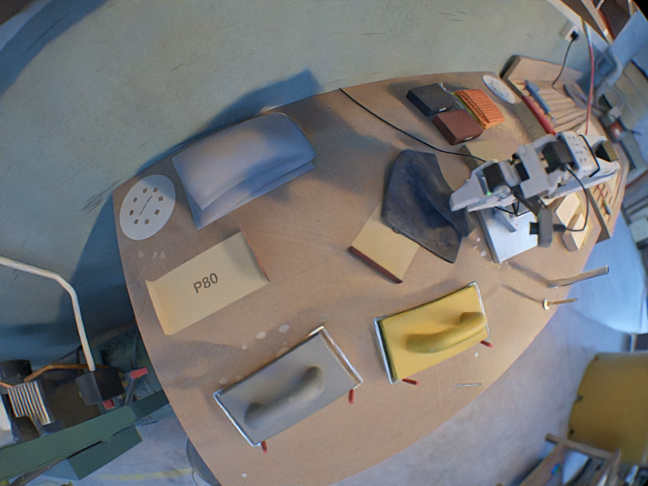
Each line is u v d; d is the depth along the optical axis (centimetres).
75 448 15.8
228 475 24.7
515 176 20.5
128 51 17.7
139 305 31.3
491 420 95.5
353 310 31.9
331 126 39.9
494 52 41.9
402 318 29.5
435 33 33.6
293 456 26.1
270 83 35.3
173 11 16.3
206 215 34.2
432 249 33.8
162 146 35.8
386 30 31.3
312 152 34.7
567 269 33.6
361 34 31.1
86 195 33.0
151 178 36.9
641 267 121.4
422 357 28.1
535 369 102.4
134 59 19.3
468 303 29.9
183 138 37.0
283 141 34.0
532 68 46.8
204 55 24.8
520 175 20.4
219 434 26.7
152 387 55.3
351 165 37.7
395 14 27.8
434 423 27.2
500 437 91.2
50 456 10.7
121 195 36.3
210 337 30.5
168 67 23.5
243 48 26.6
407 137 39.8
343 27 28.8
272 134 33.6
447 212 30.4
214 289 32.2
